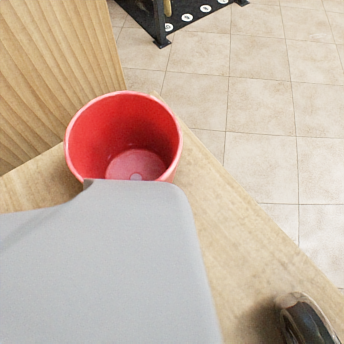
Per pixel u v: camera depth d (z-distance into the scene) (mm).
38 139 423
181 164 351
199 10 1984
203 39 1811
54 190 333
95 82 428
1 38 299
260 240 283
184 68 1667
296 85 1544
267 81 1574
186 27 1891
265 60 1674
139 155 353
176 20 1928
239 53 1720
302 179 1201
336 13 1932
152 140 342
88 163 303
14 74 336
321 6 1987
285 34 1807
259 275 258
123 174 337
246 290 249
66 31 349
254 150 1318
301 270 256
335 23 1861
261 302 240
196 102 1514
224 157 1307
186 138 374
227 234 291
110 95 303
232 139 1364
